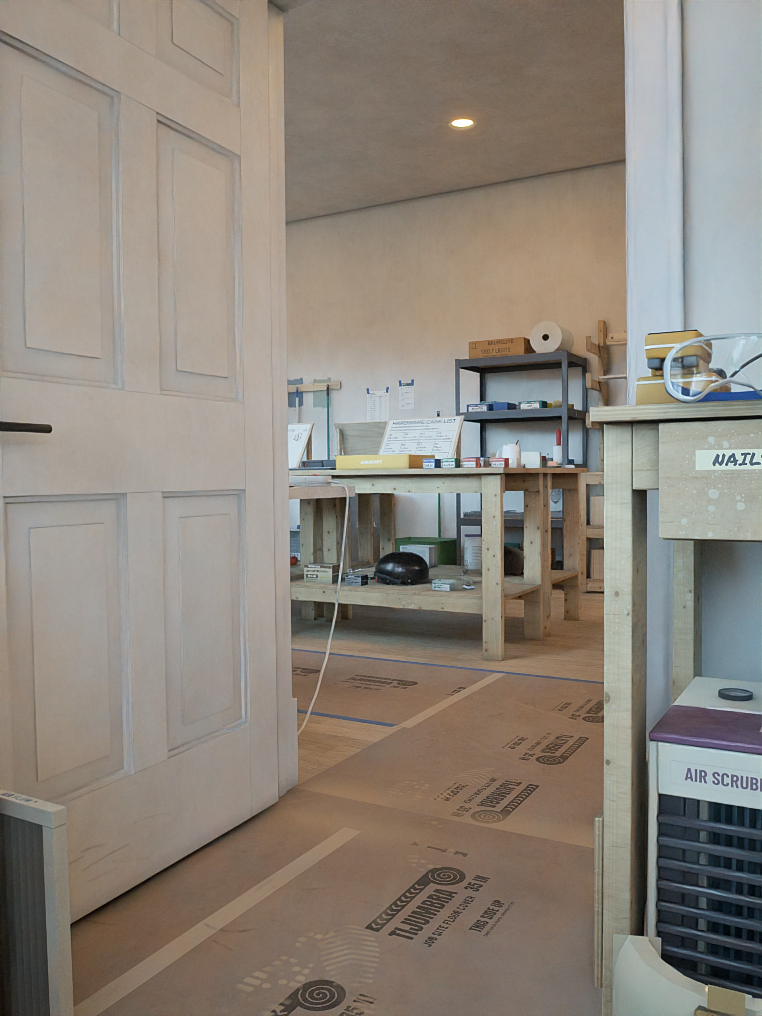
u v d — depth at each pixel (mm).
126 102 1666
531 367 6660
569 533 4844
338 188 6855
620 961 1090
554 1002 1327
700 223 1619
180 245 1816
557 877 1748
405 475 4052
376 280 7337
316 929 1556
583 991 1354
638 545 1152
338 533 4862
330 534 4860
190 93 1834
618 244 6320
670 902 1137
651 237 1651
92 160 1594
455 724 2845
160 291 1777
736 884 1120
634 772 1147
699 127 1612
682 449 1066
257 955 1471
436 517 7138
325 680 3483
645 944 1084
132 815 1696
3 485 1425
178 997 1349
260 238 2067
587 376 6037
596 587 5924
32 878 1132
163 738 1776
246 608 2033
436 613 5152
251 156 2031
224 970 1425
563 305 6542
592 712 2967
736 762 1085
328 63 4755
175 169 1799
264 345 2086
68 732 1555
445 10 4214
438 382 7084
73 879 1561
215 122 1910
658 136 1635
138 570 1709
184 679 1838
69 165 1546
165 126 1784
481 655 3935
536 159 6255
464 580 4293
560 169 6465
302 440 4879
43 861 1114
